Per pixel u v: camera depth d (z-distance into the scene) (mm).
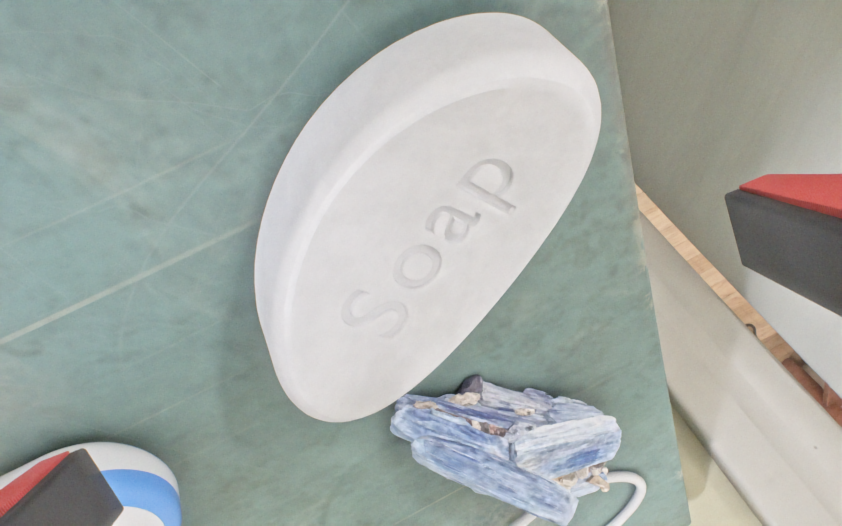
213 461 213
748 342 430
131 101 142
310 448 225
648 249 492
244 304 181
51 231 153
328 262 150
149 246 162
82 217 153
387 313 164
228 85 147
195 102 146
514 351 232
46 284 160
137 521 185
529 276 212
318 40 147
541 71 134
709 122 470
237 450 214
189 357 186
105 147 146
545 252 208
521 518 292
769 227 79
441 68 135
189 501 220
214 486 220
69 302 164
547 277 215
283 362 157
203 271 171
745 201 83
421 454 222
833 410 1845
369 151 138
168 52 139
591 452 249
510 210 160
